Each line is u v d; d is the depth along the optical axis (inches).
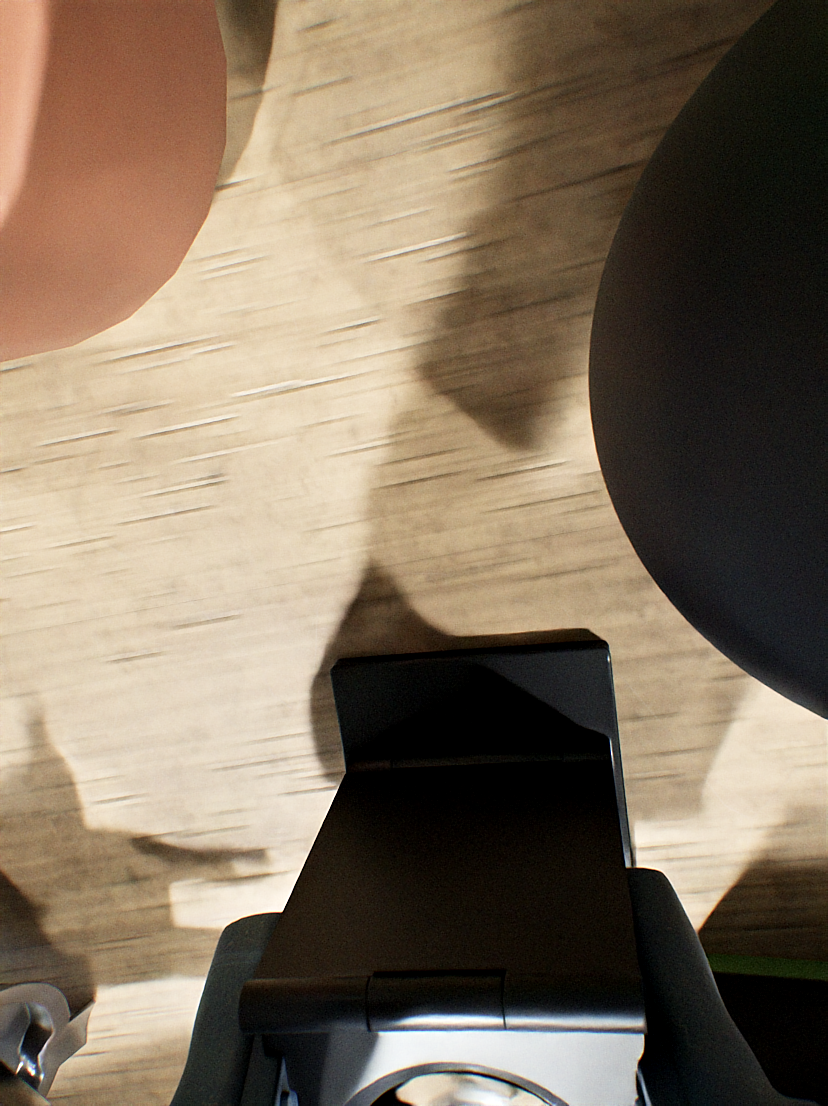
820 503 2.30
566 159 4.43
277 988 3.46
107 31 2.89
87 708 5.55
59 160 2.79
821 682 2.75
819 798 5.03
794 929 5.23
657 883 4.33
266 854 5.62
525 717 5.03
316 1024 3.39
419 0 4.37
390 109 4.49
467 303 4.65
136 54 3.12
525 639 5.05
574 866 3.98
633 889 4.27
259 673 5.33
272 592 5.20
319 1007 3.39
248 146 4.63
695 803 5.14
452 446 4.84
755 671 3.07
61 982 6.05
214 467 5.06
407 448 4.88
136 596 5.32
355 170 4.58
